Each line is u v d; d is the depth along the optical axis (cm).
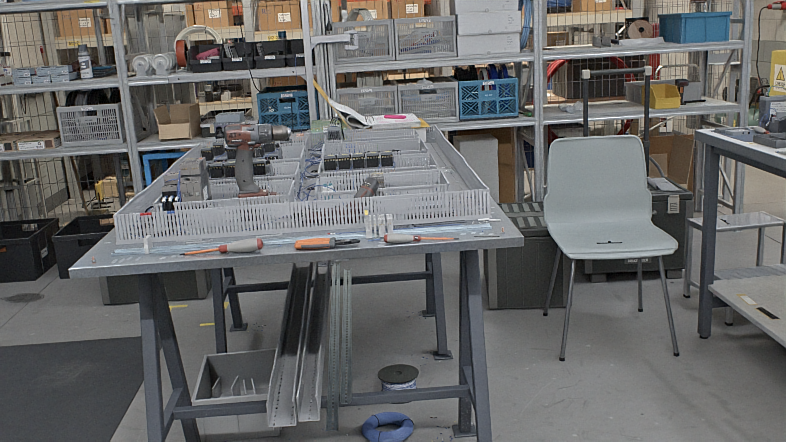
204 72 449.4
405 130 326.3
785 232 362.8
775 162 260.4
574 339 345.0
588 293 399.1
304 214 207.0
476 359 225.3
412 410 291.5
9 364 352.5
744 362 313.3
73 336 382.3
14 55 610.4
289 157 301.5
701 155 535.9
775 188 592.1
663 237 323.4
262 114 457.4
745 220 367.5
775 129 300.5
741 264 428.4
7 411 307.8
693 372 307.6
